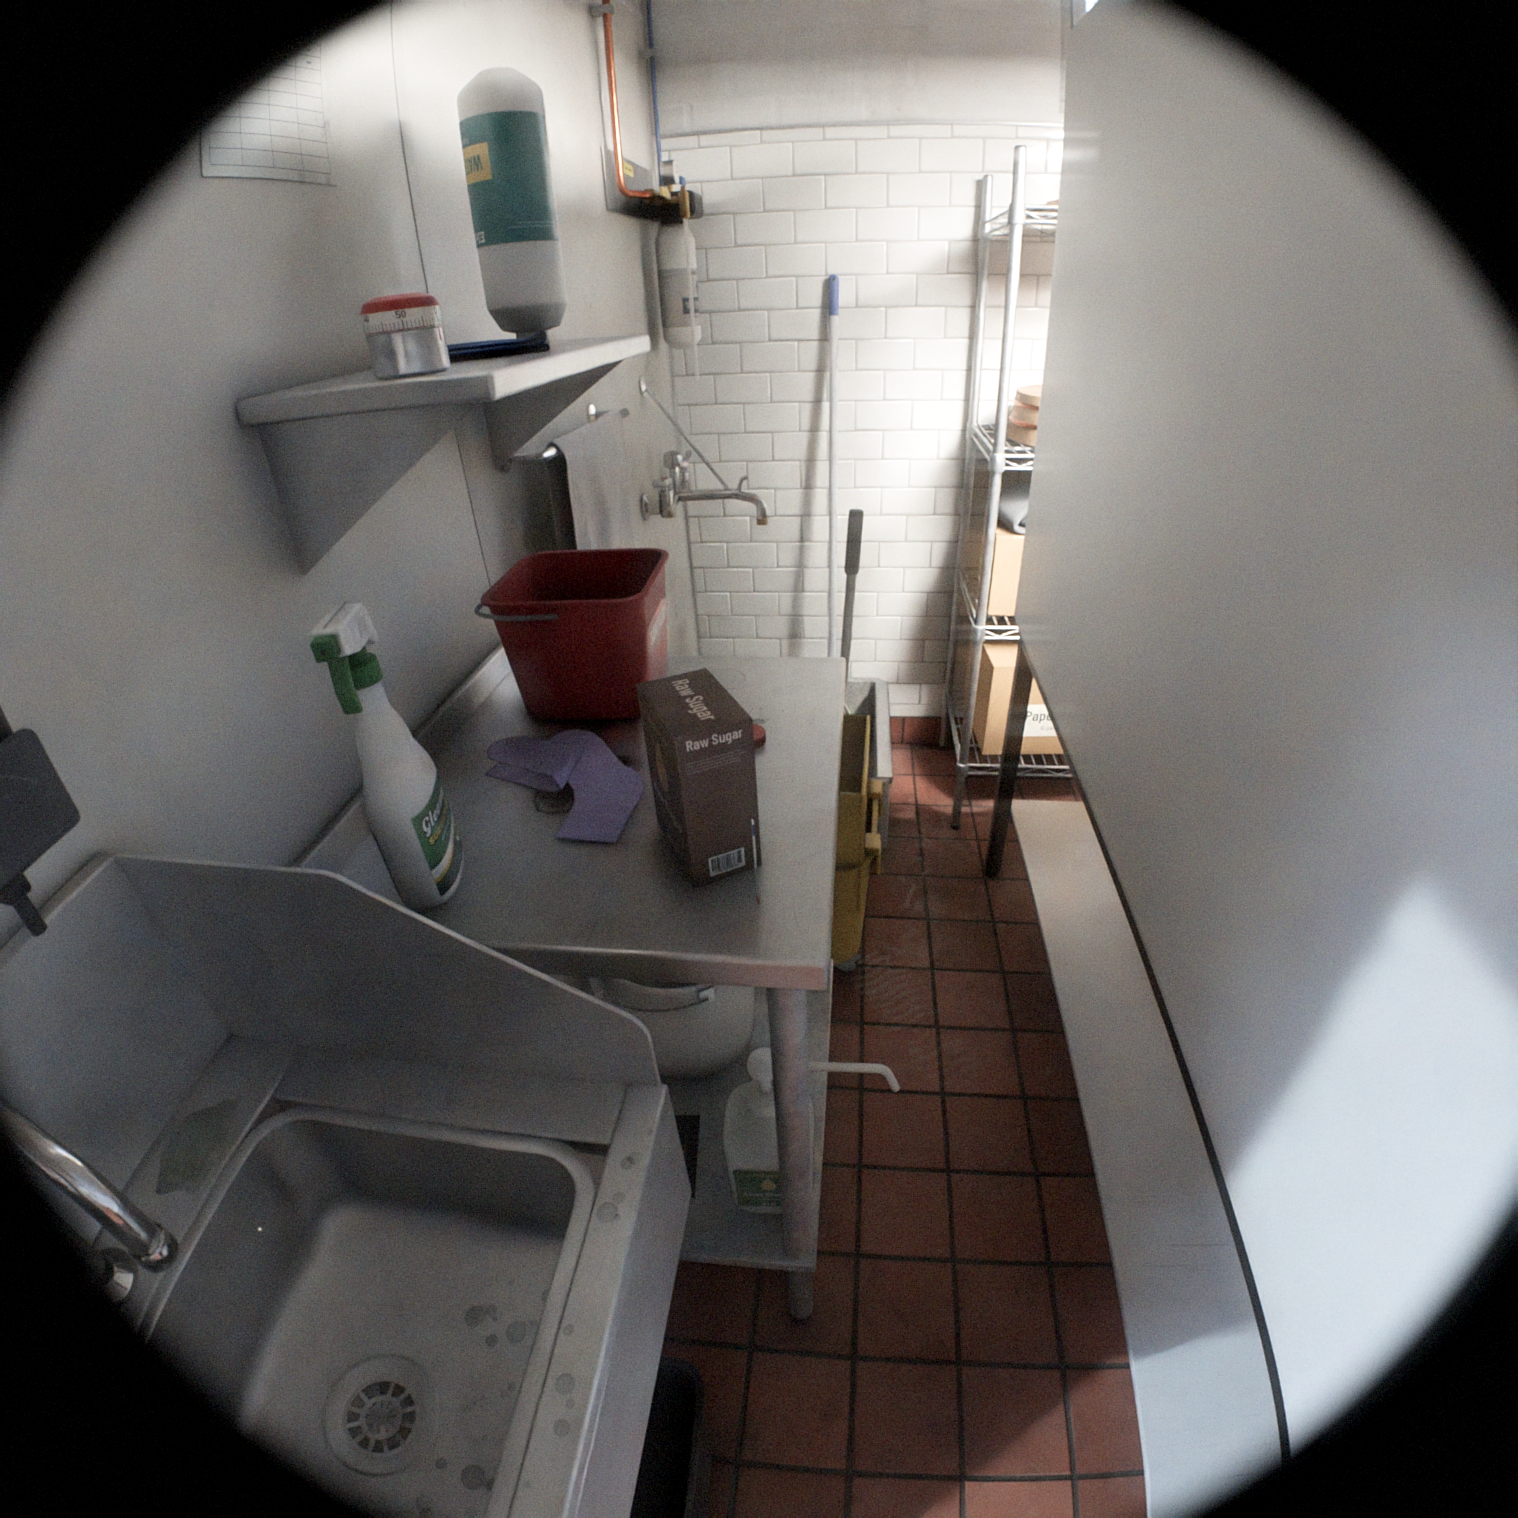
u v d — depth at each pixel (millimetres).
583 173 1262
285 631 644
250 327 566
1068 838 1718
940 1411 983
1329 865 478
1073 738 1124
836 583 2116
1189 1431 758
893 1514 871
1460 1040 341
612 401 1506
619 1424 402
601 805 779
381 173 708
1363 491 439
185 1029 513
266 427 586
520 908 658
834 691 983
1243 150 544
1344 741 465
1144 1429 770
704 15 1492
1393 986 402
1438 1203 335
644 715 667
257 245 557
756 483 2104
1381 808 425
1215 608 662
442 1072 534
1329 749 483
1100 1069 1210
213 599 559
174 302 482
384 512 783
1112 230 910
